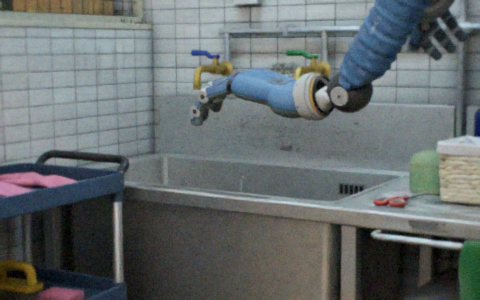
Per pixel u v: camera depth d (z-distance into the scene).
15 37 2.379
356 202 2.014
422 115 2.418
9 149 2.386
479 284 1.709
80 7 2.817
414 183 2.118
